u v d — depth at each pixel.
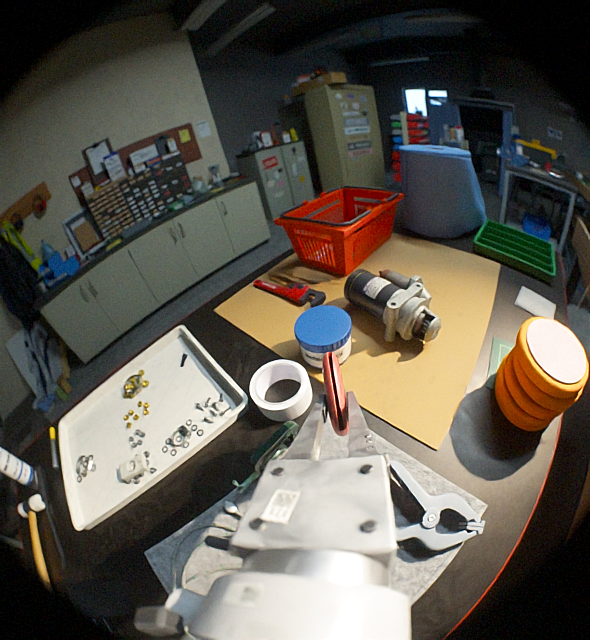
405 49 2.760
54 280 1.512
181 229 2.117
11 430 1.437
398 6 1.133
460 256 0.618
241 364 0.515
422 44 2.409
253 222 2.612
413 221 0.762
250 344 0.554
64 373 1.857
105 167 1.730
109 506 0.279
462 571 0.144
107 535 0.255
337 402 0.283
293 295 0.617
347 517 0.075
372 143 3.073
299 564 0.053
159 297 2.238
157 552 0.238
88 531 0.254
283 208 3.503
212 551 0.243
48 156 1.271
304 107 3.296
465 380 0.356
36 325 1.739
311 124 2.961
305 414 0.400
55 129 1.175
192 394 0.476
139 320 2.174
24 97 0.702
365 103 2.628
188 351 0.576
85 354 1.870
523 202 2.722
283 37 2.546
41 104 0.901
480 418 0.301
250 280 0.760
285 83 3.453
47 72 0.710
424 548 0.191
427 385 0.374
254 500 0.093
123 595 0.164
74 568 0.180
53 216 1.588
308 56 3.328
